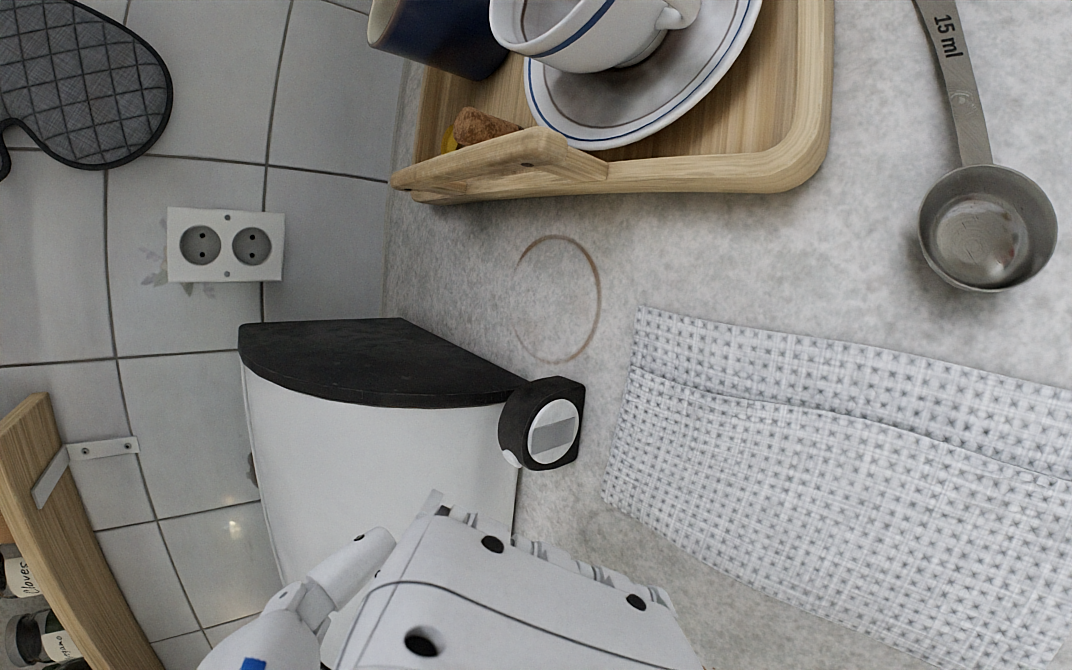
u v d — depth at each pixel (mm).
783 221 132
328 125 361
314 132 353
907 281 101
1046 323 68
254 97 301
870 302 111
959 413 87
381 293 458
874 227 107
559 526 242
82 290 236
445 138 306
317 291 404
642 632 68
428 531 75
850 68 103
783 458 133
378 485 218
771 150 108
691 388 163
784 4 110
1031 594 62
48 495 193
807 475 125
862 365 111
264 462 245
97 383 258
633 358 188
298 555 248
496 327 281
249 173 321
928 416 95
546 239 235
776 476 135
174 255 269
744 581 141
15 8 117
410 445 217
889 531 101
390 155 419
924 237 90
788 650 129
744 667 144
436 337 341
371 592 57
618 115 165
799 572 125
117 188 239
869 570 105
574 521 231
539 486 255
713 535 155
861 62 99
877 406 108
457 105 296
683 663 61
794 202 128
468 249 304
